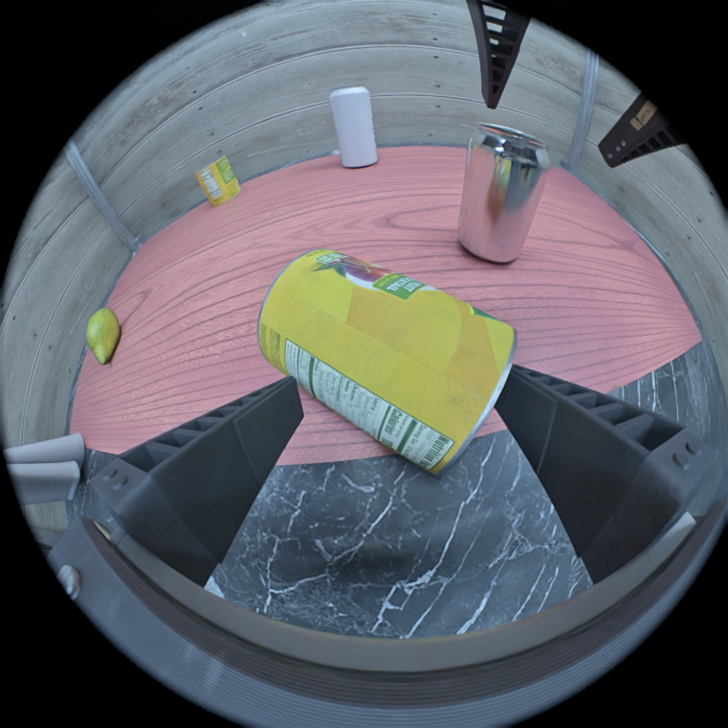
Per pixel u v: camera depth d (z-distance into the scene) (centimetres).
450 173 28.5
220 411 6.5
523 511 11.0
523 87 18.4
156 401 16.4
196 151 28.2
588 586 6.7
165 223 42.4
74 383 21.7
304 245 22.1
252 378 16.2
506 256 17.1
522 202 12.0
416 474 12.9
